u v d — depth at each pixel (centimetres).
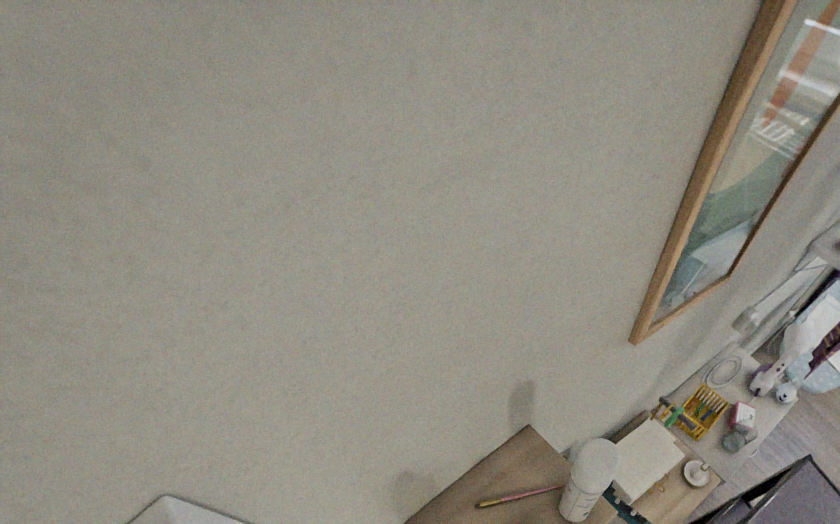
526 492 48.4
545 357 40.0
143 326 11.8
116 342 11.5
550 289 30.3
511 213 20.5
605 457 32.3
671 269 39.3
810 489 91.6
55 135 8.6
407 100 12.1
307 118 10.7
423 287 21.0
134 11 8.3
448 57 12.0
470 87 13.1
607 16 14.7
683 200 30.9
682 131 23.4
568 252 27.5
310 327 17.6
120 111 8.8
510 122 15.3
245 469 21.5
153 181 9.6
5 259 9.3
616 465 32.1
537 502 48.6
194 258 11.4
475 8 11.6
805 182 49.5
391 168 13.7
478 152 15.6
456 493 48.8
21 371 10.7
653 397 104.2
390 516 43.3
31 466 12.5
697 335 82.4
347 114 11.3
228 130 9.9
